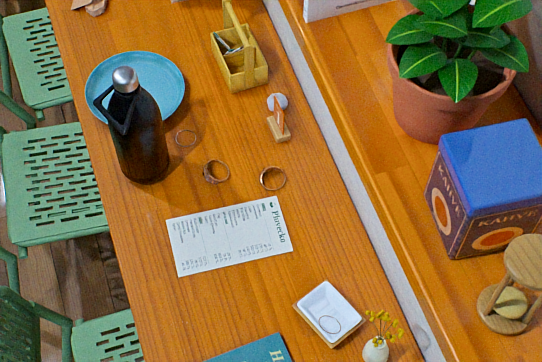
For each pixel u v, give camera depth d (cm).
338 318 172.3
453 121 91.4
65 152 232.4
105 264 263.7
